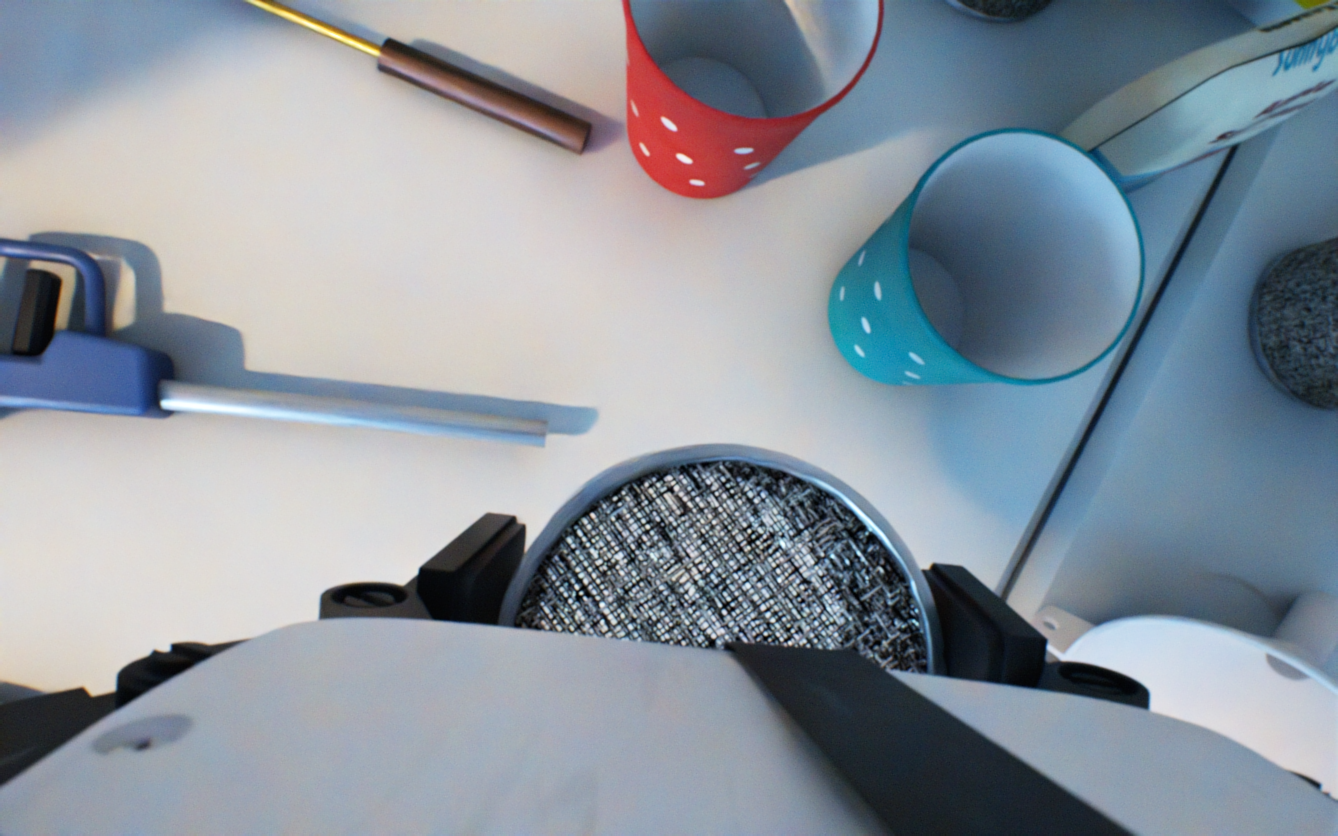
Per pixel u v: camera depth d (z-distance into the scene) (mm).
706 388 305
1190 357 335
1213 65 228
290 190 289
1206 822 55
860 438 313
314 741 53
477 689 64
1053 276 268
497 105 291
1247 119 245
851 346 295
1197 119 242
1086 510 324
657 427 302
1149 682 310
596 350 301
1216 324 338
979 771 50
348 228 291
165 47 287
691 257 308
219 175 286
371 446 287
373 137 295
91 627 270
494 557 127
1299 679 305
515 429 279
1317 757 286
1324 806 63
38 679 267
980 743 56
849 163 320
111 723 56
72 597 270
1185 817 56
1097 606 322
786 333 311
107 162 281
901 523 313
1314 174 350
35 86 280
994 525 318
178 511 276
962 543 315
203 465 279
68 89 281
